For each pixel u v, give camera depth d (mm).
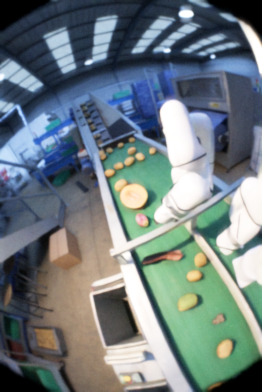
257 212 195
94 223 2003
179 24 1943
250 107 1131
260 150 1211
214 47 4003
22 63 2191
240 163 1856
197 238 494
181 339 235
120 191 974
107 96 9693
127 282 445
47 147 7170
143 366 157
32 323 849
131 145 1630
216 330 207
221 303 284
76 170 3997
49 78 5581
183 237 560
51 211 2715
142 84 2772
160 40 4282
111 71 8182
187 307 305
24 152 7158
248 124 1325
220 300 295
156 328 277
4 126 6991
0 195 5289
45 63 3561
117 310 500
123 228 739
